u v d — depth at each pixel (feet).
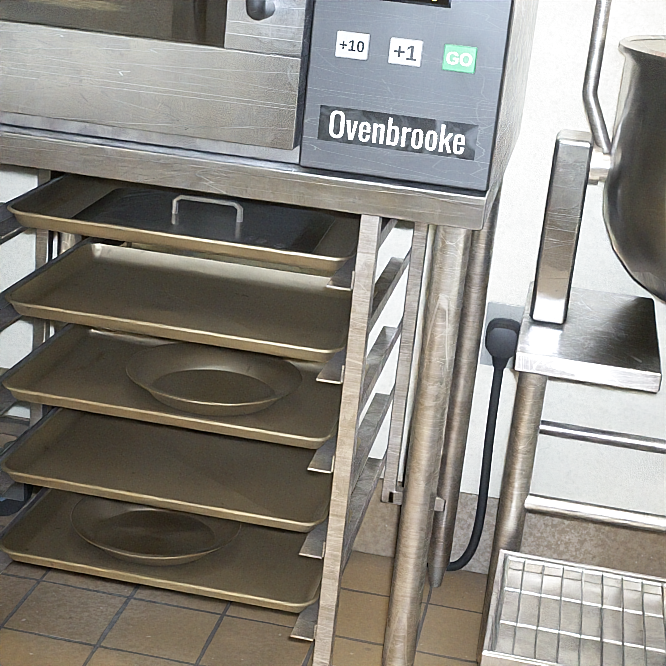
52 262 6.556
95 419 6.981
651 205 6.264
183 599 7.589
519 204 7.556
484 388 7.903
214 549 6.388
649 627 6.238
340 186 5.227
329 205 5.256
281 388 6.416
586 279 7.608
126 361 6.686
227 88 5.164
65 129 5.487
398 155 5.150
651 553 7.975
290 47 5.075
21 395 6.045
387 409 7.466
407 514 5.636
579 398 7.814
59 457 6.508
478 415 7.957
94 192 6.541
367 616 7.611
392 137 5.133
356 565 8.159
